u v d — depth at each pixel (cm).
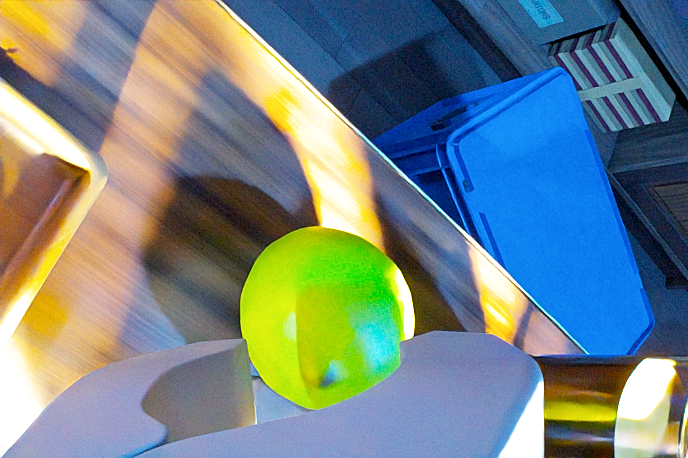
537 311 43.4
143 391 12.6
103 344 28.0
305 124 34.5
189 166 30.8
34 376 26.3
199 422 15.0
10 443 25.6
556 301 140.8
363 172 36.3
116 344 28.3
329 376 26.9
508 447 10.0
